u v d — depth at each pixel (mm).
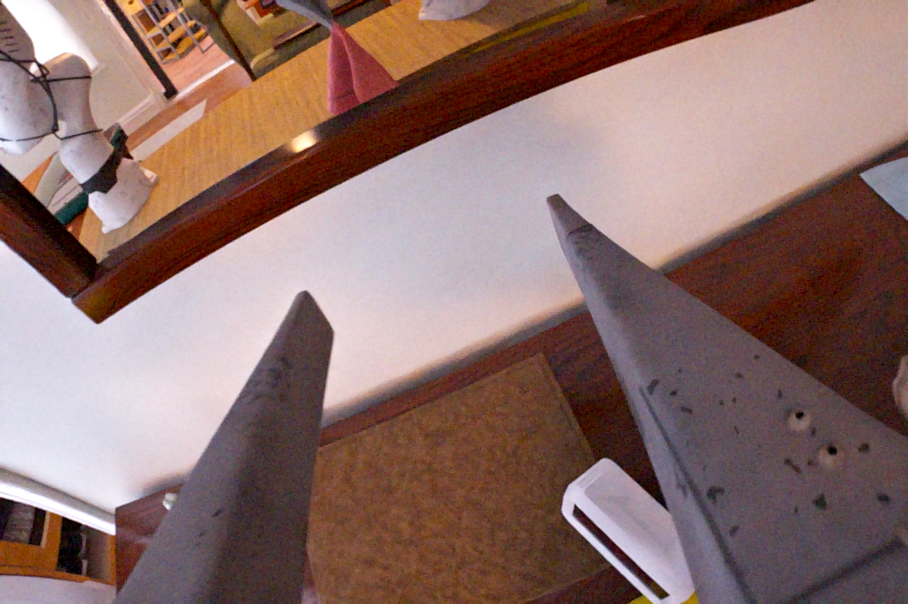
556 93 353
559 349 509
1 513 1150
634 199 457
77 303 323
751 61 366
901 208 444
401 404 532
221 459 93
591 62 309
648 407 68
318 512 484
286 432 108
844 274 436
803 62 377
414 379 568
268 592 79
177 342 425
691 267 509
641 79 360
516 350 524
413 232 415
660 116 391
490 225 432
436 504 455
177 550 75
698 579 56
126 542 533
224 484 86
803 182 513
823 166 501
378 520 462
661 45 309
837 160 501
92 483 558
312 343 135
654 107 383
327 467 511
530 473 444
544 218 444
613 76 353
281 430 106
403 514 458
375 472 492
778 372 60
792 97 407
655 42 306
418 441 497
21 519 1184
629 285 89
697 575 56
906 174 460
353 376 533
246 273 394
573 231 111
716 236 537
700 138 421
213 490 86
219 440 99
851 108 439
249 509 85
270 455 98
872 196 469
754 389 60
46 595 1107
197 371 460
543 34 300
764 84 388
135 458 539
